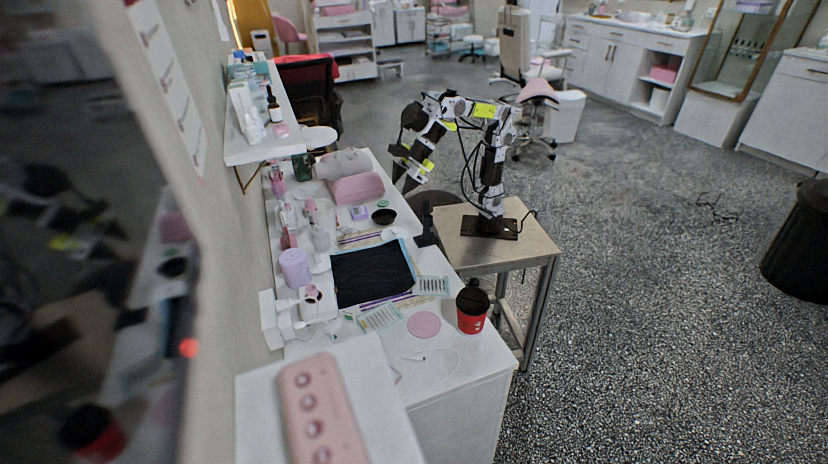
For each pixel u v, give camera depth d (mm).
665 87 4050
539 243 1348
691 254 2348
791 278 2016
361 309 1083
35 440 85
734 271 2216
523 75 3830
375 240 1338
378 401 447
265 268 1071
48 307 99
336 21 5012
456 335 1003
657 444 1475
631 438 1496
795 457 1421
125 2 432
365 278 1178
